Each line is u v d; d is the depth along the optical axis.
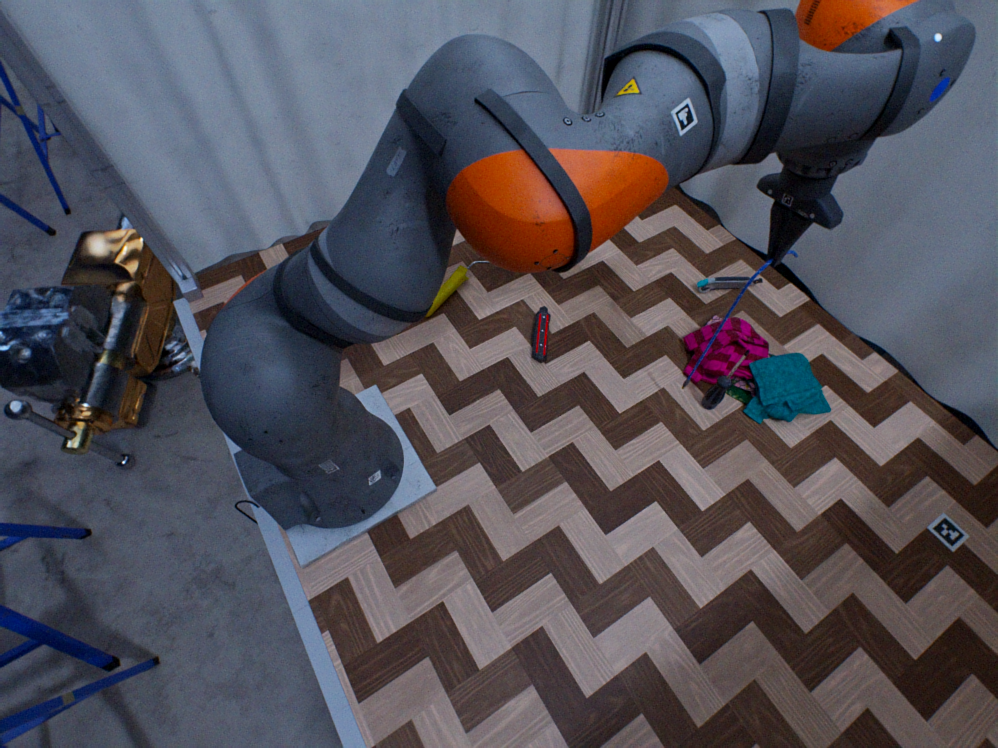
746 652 0.846
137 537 1.627
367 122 1.230
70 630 1.485
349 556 0.919
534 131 0.394
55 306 1.415
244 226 1.250
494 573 0.906
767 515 0.967
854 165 0.595
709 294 1.256
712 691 0.816
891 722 0.797
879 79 0.447
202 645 1.469
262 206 1.246
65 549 1.605
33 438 1.802
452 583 0.897
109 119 0.948
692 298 1.248
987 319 0.965
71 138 0.897
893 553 0.933
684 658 0.840
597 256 1.319
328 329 0.549
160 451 1.782
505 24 1.238
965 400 1.068
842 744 0.782
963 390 1.055
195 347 1.158
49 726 1.364
